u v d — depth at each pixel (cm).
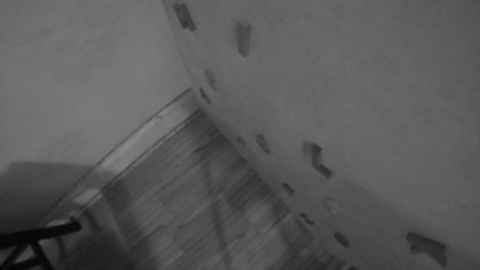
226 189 77.9
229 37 22.4
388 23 7.9
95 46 33.5
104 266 64.8
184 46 39.4
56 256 63.4
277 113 25.9
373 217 21.3
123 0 30.7
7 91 23.5
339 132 17.5
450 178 9.3
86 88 39.0
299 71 16.7
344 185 22.9
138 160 78.2
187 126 85.6
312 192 34.7
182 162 80.6
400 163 12.9
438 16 5.6
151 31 41.6
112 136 59.1
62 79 32.4
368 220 22.9
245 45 19.6
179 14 27.3
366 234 26.0
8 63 21.0
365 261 34.2
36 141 35.8
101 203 73.3
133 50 41.9
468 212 8.8
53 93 32.6
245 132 45.5
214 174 79.6
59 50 27.8
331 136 19.0
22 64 23.3
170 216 73.7
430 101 8.3
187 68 50.4
